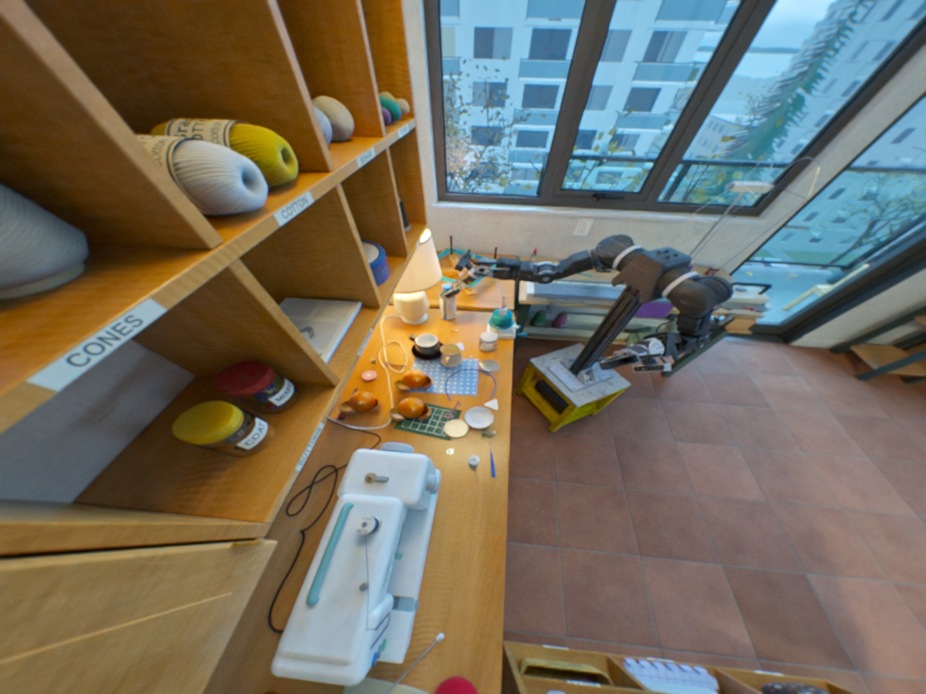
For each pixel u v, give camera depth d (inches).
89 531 7.28
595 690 30.54
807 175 48.35
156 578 8.30
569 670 38.42
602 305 54.83
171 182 8.14
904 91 38.85
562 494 56.80
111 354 15.07
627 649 42.30
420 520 26.44
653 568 48.94
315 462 33.12
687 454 62.81
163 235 9.22
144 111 13.74
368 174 23.72
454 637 23.53
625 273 34.35
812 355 83.93
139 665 8.05
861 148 44.58
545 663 37.04
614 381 54.52
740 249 61.24
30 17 5.47
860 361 82.59
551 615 44.70
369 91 19.06
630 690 30.67
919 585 47.97
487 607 24.82
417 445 34.72
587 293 53.68
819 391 75.05
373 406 38.32
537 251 66.21
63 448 13.75
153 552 8.19
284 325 13.43
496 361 43.62
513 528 52.67
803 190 50.37
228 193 10.05
